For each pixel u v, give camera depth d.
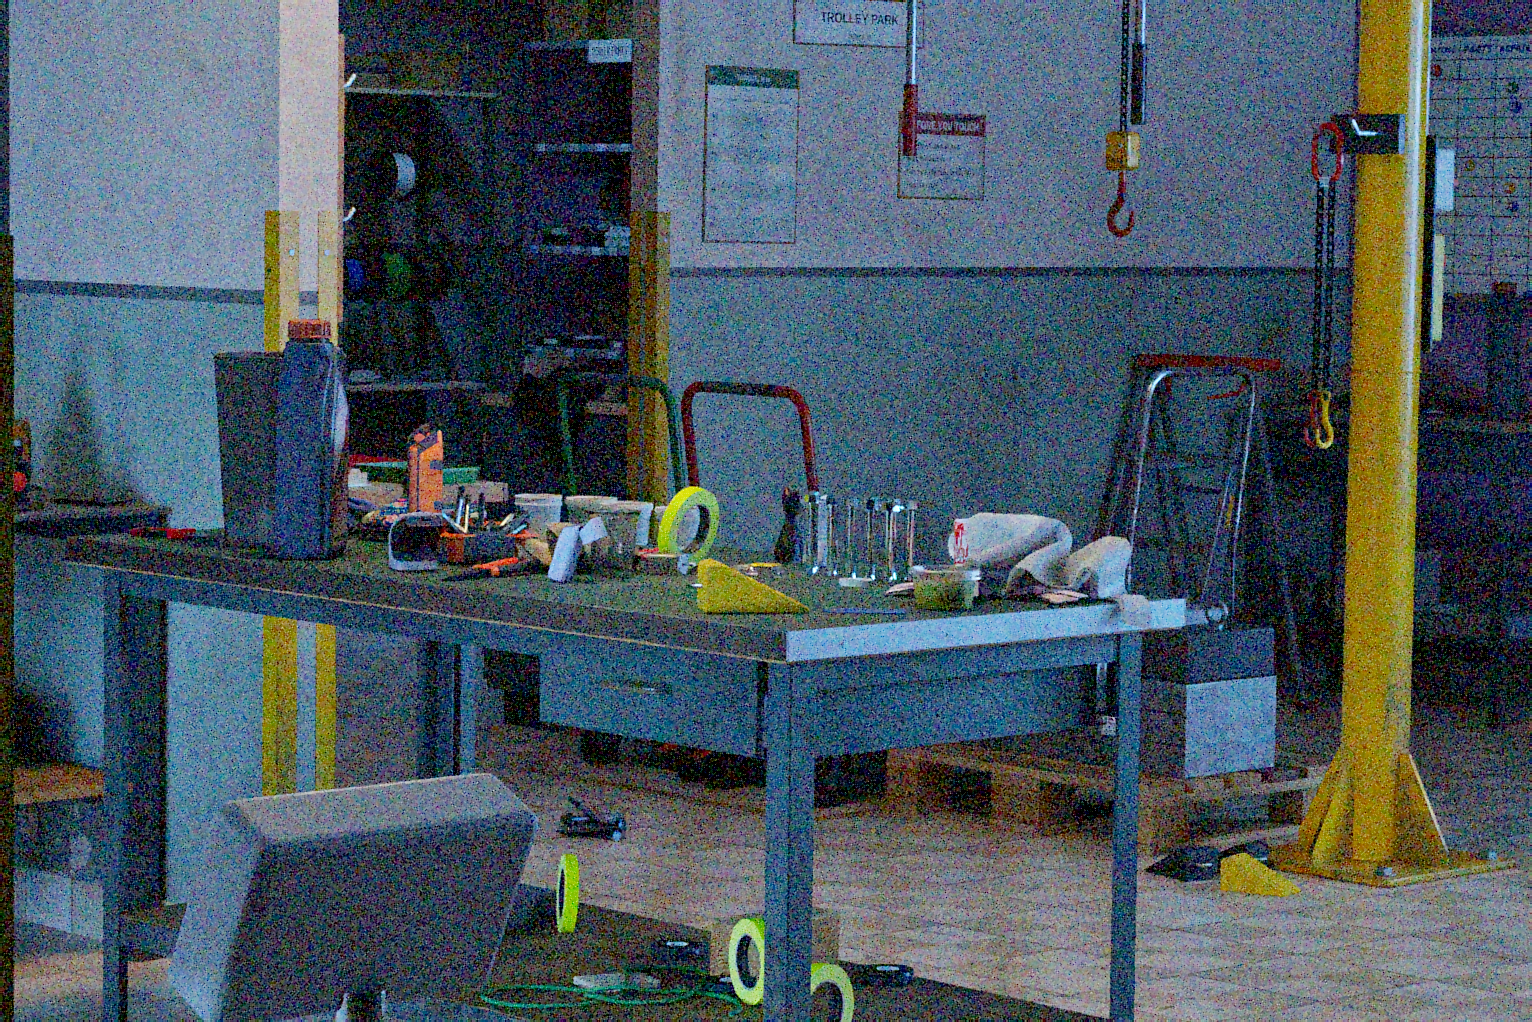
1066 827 8.561
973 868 8.084
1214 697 8.435
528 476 10.062
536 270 14.085
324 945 2.697
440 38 13.757
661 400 9.647
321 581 5.814
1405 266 8.047
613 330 13.514
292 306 6.707
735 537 9.842
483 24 13.878
